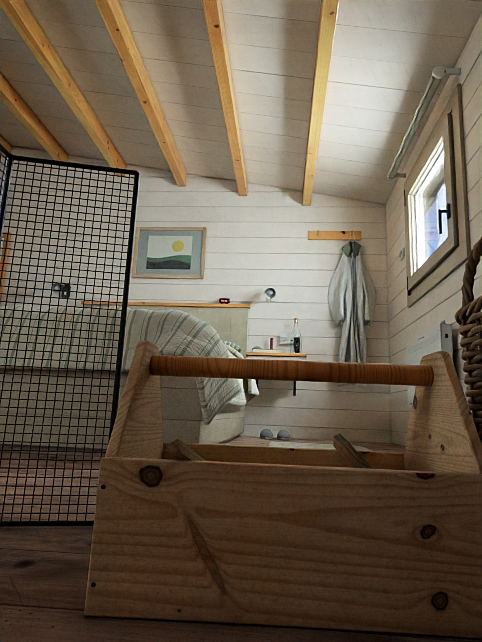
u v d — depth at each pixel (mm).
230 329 3644
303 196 3697
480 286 1940
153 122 3114
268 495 401
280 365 532
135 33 2542
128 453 461
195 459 432
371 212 3798
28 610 395
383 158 3194
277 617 381
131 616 384
